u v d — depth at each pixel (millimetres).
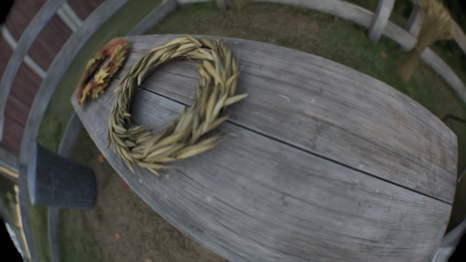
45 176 357
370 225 142
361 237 139
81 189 619
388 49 730
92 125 345
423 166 139
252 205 200
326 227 164
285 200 194
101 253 541
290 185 201
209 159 239
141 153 224
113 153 285
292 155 217
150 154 206
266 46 313
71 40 620
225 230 191
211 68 240
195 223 202
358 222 152
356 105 223
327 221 167
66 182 511
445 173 99
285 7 1023
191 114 221
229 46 334
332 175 192
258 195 204
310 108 239
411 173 147
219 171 229
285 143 236
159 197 228
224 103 234
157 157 204
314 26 935
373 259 111
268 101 259
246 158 229
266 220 187
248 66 298
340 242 147
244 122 253
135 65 304
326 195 183
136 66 307
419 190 126
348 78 246
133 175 253
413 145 163
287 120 240
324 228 164
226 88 241
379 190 160
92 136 327
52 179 406
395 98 207
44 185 331
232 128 253
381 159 178
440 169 112
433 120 157
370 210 153
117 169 266
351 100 229
